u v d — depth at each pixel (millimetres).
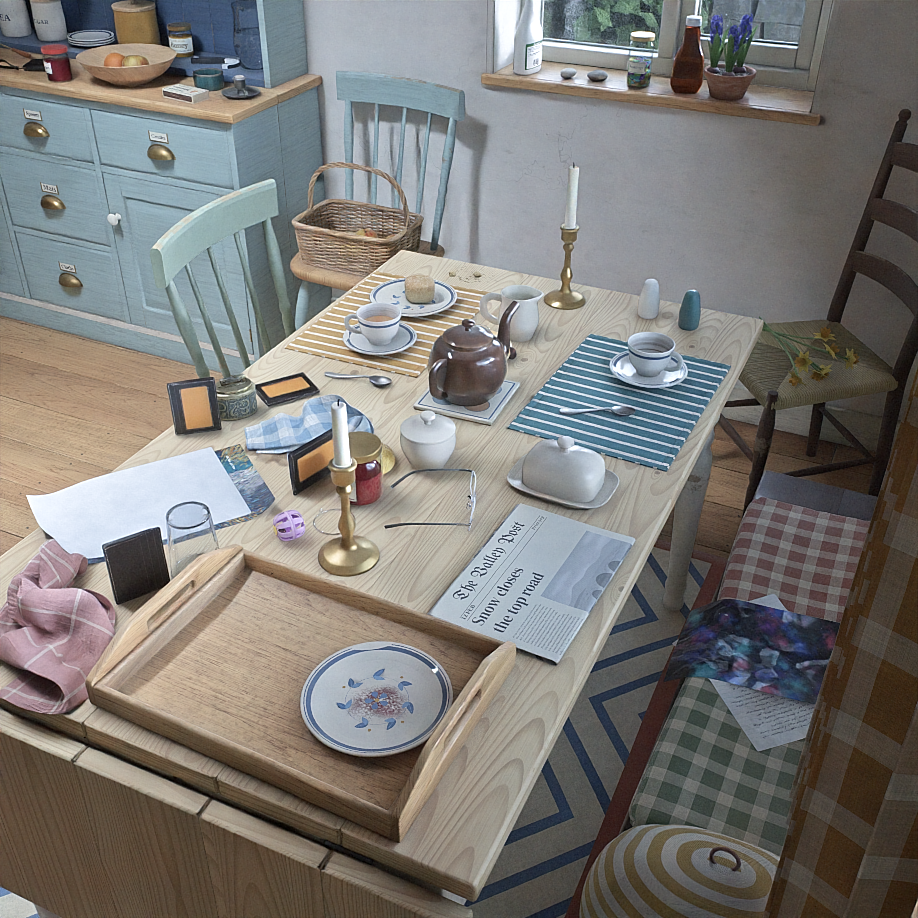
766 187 2901
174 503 1642
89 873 1413
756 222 2962
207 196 3157
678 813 1496
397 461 1744
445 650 1369
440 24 3060
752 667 1730
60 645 1350
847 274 2793
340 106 3339
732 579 1918
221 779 1209
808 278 2981
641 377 1960
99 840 1348
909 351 2565
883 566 460
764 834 1468
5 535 2793
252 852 1194
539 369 2005
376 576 1502
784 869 587
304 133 3328
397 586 1485
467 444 1788
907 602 459
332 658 1334
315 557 1537
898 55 2605
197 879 1287
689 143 2929
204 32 3399
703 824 1481
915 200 2757
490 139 3177
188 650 1367
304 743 1241
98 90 3130
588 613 1432
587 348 2071
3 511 2881
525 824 2049
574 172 2087
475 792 1195
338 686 1306
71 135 3262
